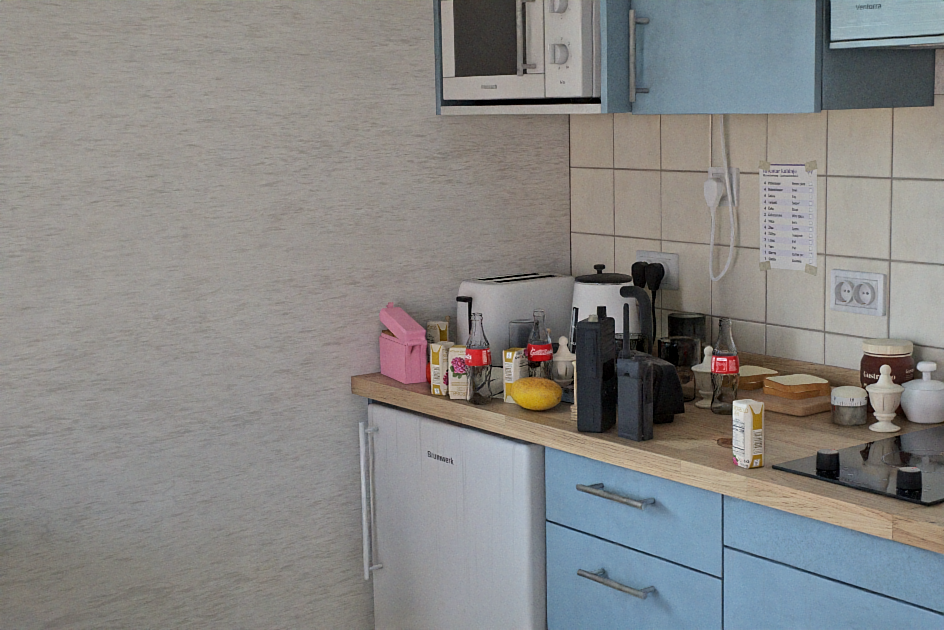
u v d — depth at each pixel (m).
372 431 3.137
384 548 3.173
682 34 2.714
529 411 2.790
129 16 2.815
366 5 3.123
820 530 2.227
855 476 2.247
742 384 2.861
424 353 3.093
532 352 2.885
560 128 3.469
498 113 3.076
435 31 3.225
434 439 2.979
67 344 2.805
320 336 3.135
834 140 2.862
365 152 3.157
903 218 2.752
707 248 3.161
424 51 3.221
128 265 2.862
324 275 3.126
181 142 2.903
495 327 3.165
